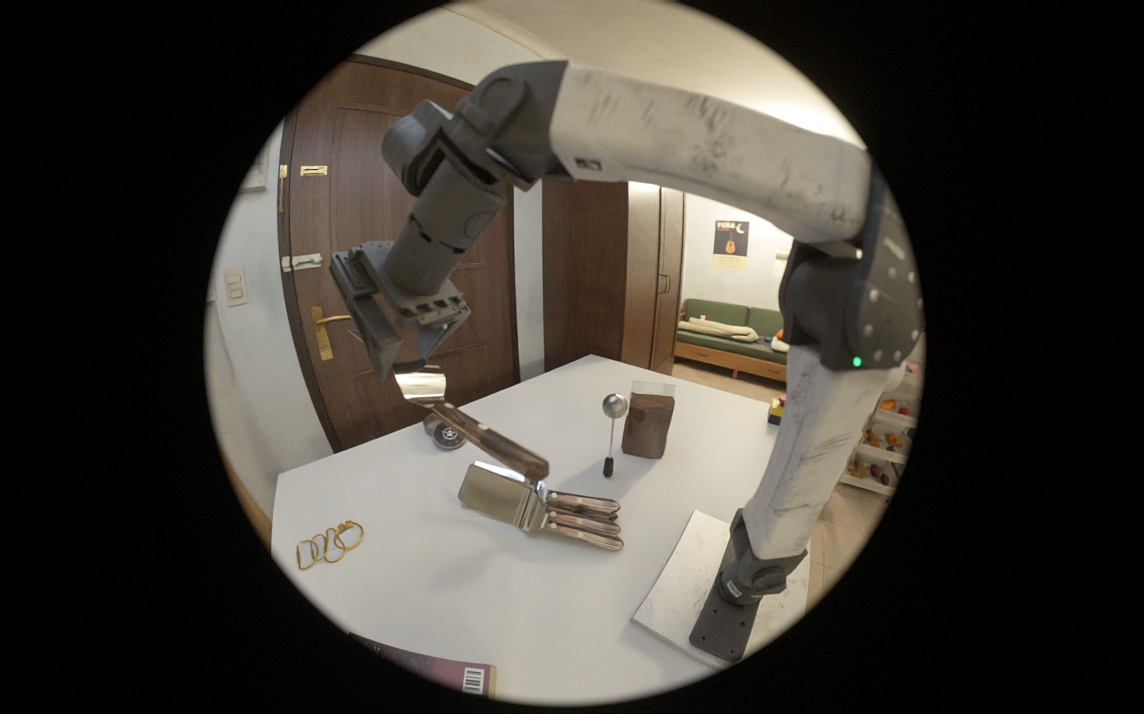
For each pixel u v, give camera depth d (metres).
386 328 0.172
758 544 0.151
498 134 0.112
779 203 0.096
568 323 1.336
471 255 1.048
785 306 0.148
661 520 0.356
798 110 0.993
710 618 0.175
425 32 0.525
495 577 0.265
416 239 0.156
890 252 0.061
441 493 0.405
